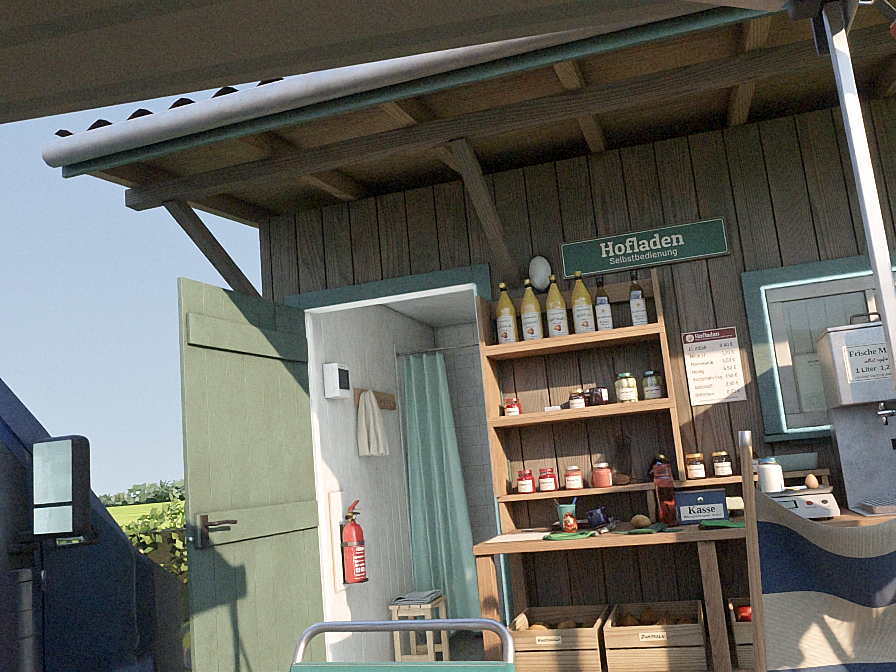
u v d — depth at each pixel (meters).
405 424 5.411
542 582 3.403
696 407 3.316
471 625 1.529
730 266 3.355
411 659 4.564
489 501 6.029
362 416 4.637
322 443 4.198
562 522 3.144
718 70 2.643
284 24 1.423
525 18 1.415
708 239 3.379
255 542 3.260
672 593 3.243
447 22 1.425
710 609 2.644
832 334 2.818
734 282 3.341
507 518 3.349
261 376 3.472
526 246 3.631
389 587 4.787
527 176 3.676
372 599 4.528
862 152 1.228
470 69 2.547
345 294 3.849
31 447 2.777
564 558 3.389
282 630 3.333
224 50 1.512
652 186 3.499
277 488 3.455
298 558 3.517
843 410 2.936
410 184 4.143
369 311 5.098
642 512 3.322
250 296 3.487
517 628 3.066
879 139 3.247
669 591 3.247
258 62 1.561
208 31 1.442
